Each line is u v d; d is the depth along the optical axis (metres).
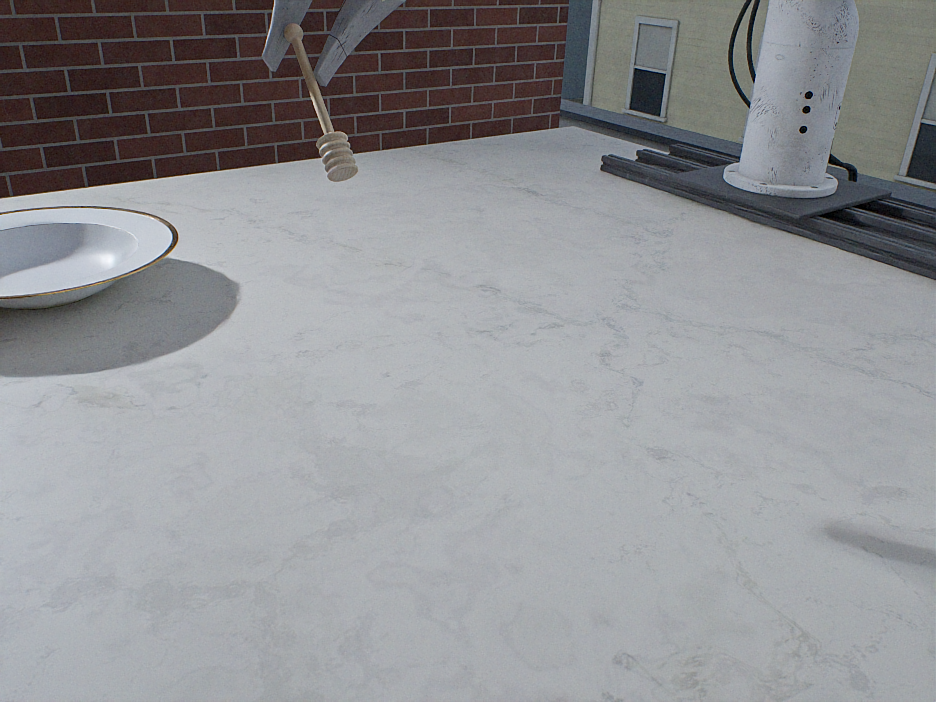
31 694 0.321
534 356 0.594
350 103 2.793
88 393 0.527
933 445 0.504
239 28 2.483
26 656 0.337
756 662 0.347
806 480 0.467
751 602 0.379
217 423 0.500
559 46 3.220
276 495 0.438
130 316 0.632
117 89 2.351
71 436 0.482
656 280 0.736
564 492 0.449
